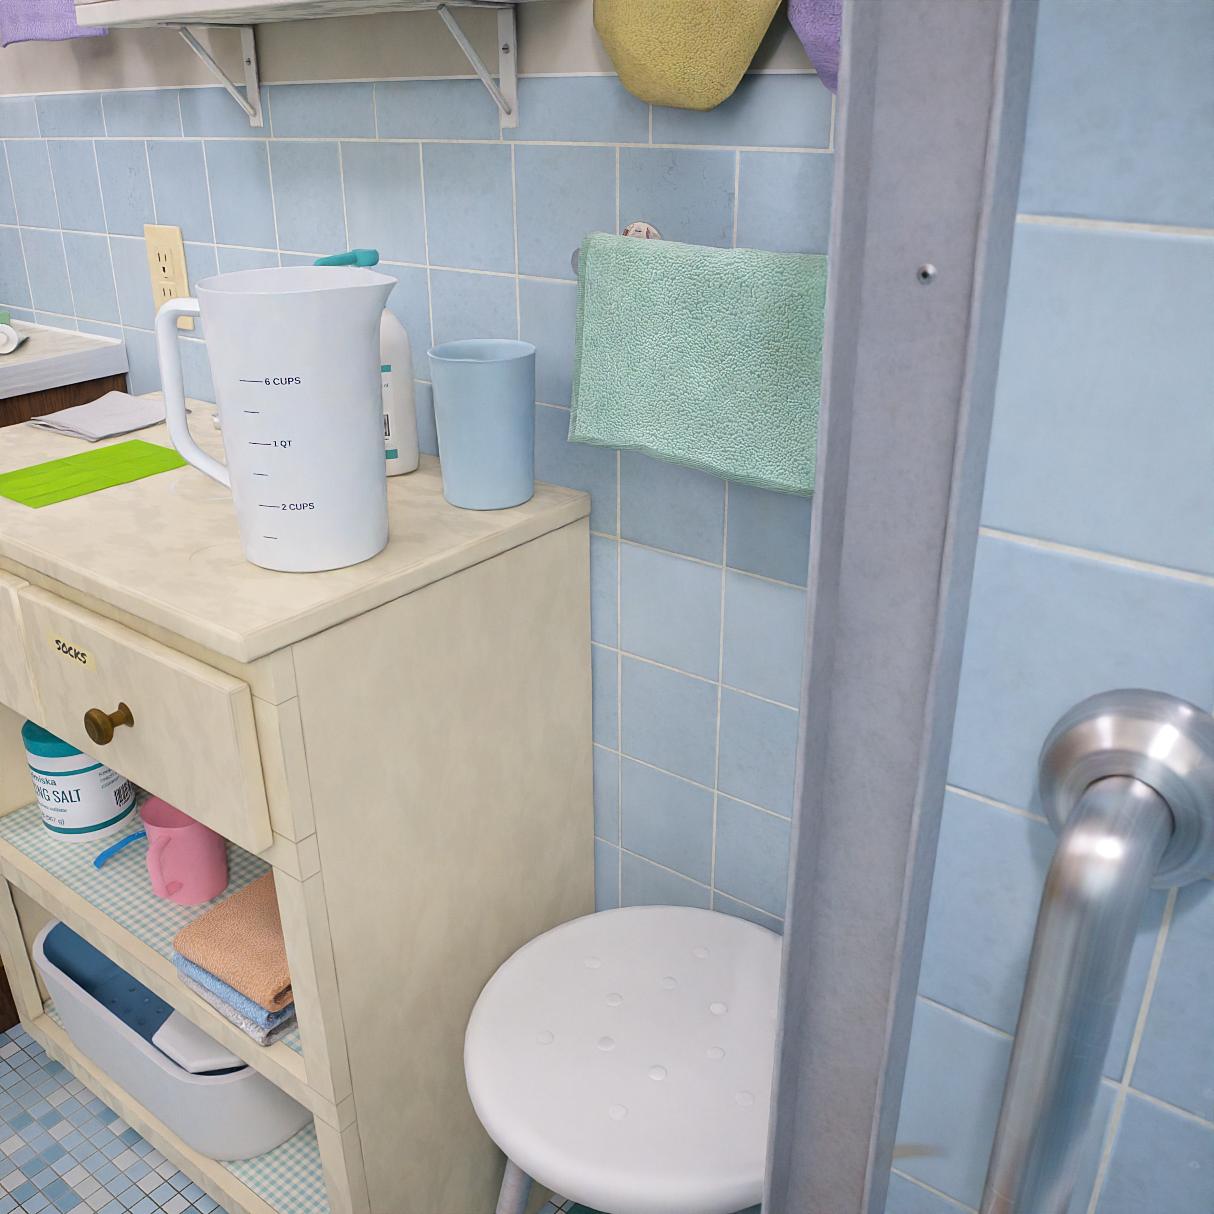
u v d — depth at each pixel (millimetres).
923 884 477
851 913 515
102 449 1168
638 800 1130
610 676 1099
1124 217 359
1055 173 367
